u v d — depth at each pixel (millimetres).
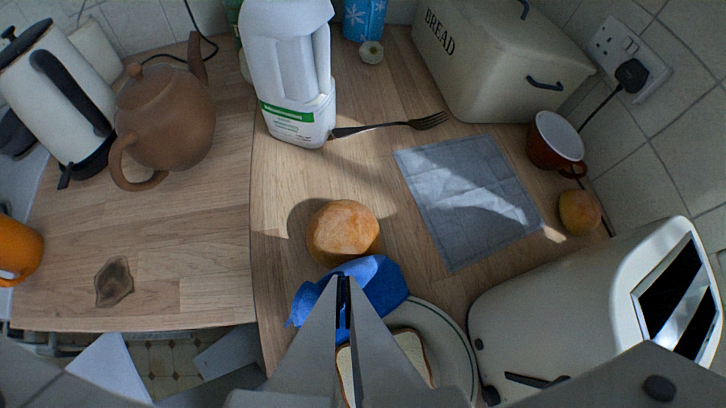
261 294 237
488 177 379
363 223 248
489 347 212
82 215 195
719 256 199
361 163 341
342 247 231
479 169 382
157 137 194
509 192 375
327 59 231
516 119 448
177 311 200
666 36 230
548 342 143
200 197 265
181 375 706
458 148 392
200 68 270
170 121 199
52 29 93
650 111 295
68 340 514
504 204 362
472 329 245
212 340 826
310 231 243
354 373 67
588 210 330
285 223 279
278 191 295
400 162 354
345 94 397
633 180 349
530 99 396
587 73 345
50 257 151
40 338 418
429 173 357
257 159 308
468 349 240
